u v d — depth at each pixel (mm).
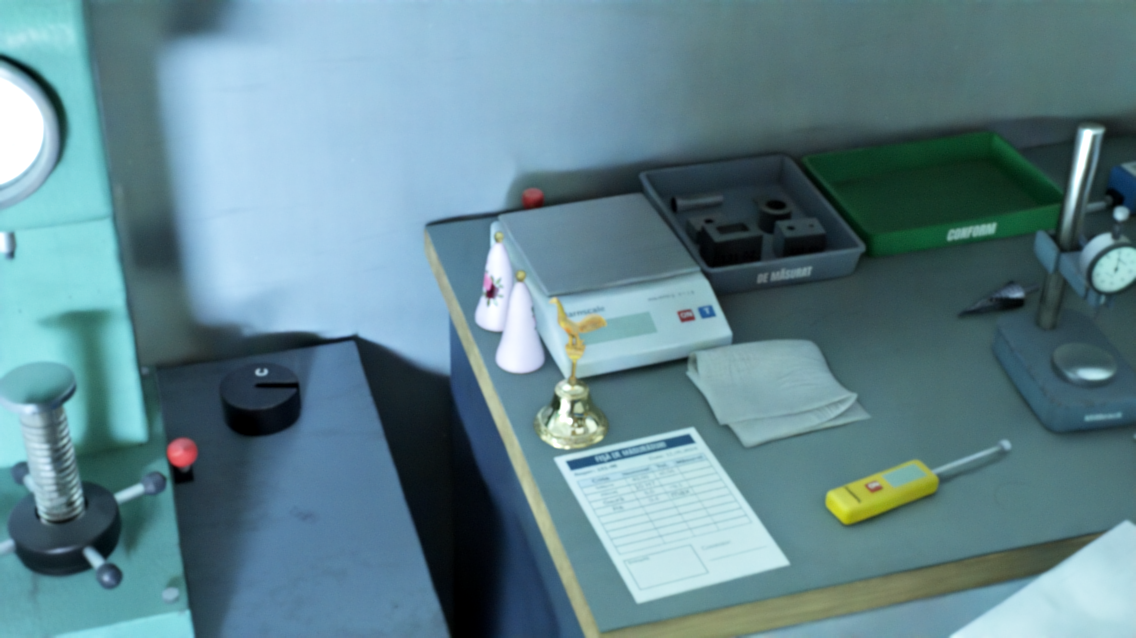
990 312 1782
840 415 1614
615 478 1527
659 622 1376
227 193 1838
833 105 2014
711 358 1649
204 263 1879
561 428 1568
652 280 1726
